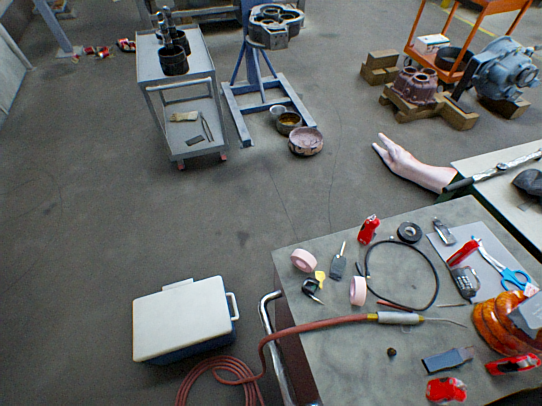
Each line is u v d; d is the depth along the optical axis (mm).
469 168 1097
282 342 1236
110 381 1442
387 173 2320
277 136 2626
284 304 803
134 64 3522
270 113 2722
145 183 2282
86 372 1468
